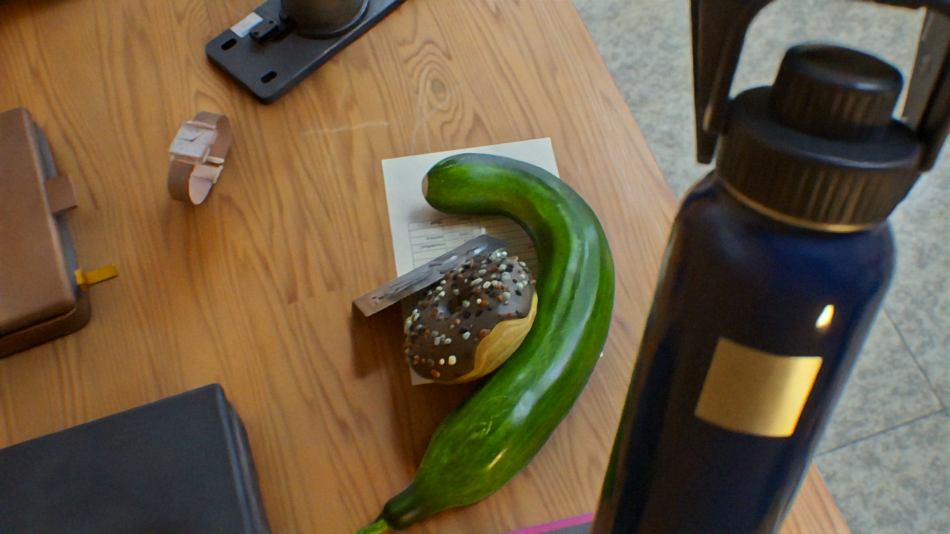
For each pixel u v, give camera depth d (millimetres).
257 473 566
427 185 627
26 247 594
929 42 297
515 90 707
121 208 655
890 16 1778
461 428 527
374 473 566
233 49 710
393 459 570
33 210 607
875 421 1394
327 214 654
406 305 619
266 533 526
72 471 503
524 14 744
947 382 1424
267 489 561
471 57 722
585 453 573
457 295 574
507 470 531
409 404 587
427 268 615
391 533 549
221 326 612
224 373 597
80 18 739
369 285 627
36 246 595
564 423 582
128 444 511
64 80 709
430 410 586
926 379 1426
